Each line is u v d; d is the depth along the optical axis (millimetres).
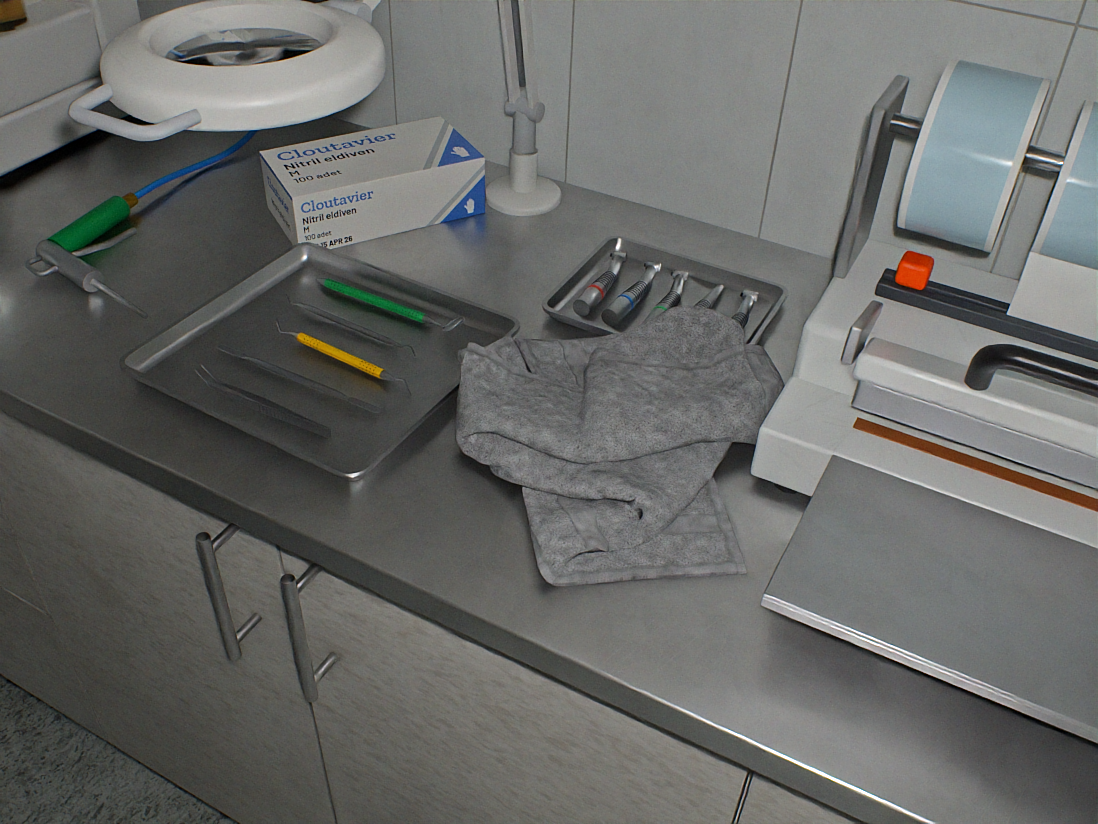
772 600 672
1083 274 775
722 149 1124
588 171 1225
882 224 1082
